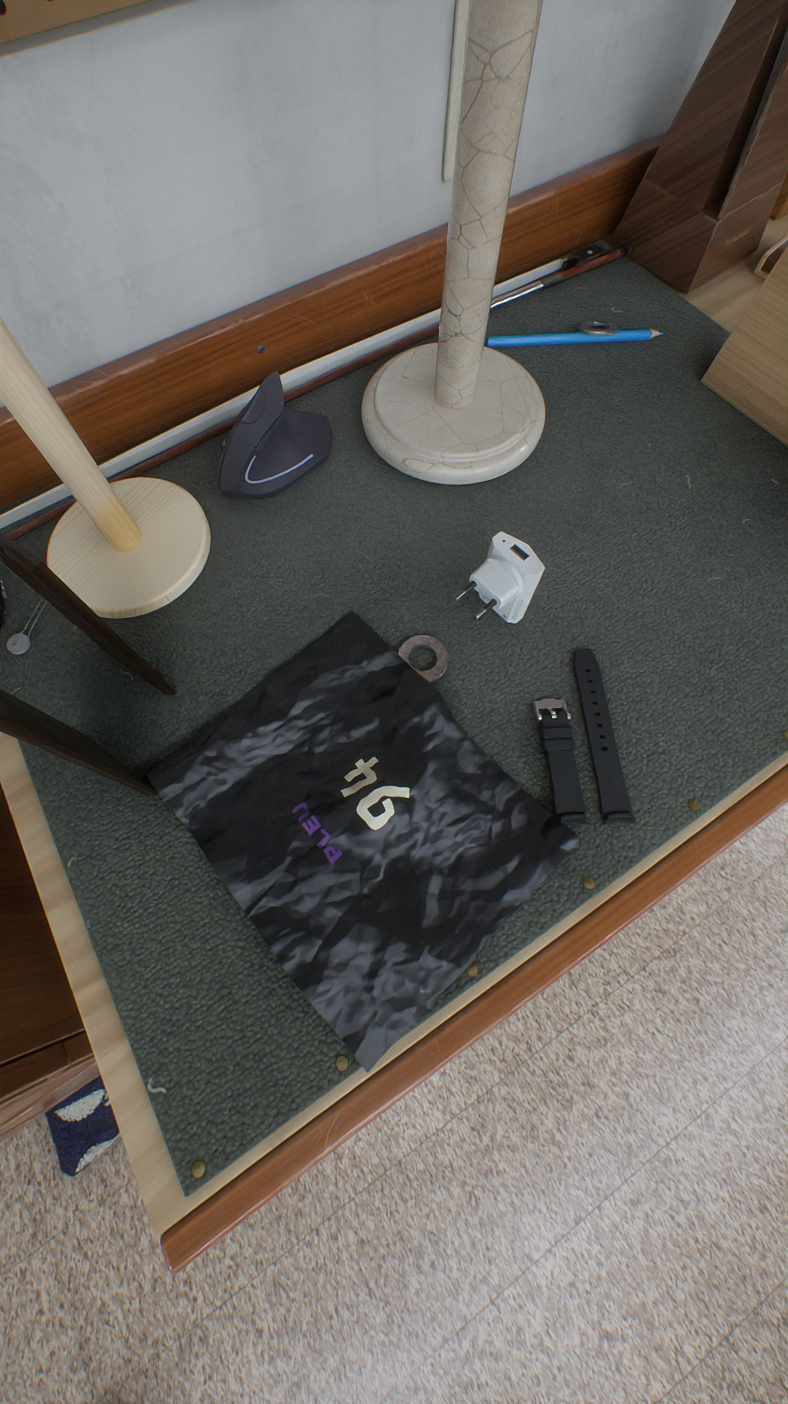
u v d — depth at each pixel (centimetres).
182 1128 30.1
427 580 43.5
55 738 27.0
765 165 50.2
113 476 48.4
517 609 40.0
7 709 25.1
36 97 31.6
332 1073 31.0
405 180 46.5
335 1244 93.4
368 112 41.1
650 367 52.3
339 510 46.4
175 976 33.0
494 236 35.2
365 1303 90.5
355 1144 98.6
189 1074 31.1
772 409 47.4
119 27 31.3
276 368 51.9
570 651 40.9
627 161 54.8
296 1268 92.3
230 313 46.9
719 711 38.8
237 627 42.2
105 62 32.0
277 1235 94.0
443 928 32.8
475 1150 97.9
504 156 31.3
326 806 35.1
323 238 46.6
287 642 41.6
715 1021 104.8
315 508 46.5
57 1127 96.8
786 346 44.0
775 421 47.7
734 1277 90.9
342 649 40.5
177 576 42.4
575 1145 97.9
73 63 31.4
